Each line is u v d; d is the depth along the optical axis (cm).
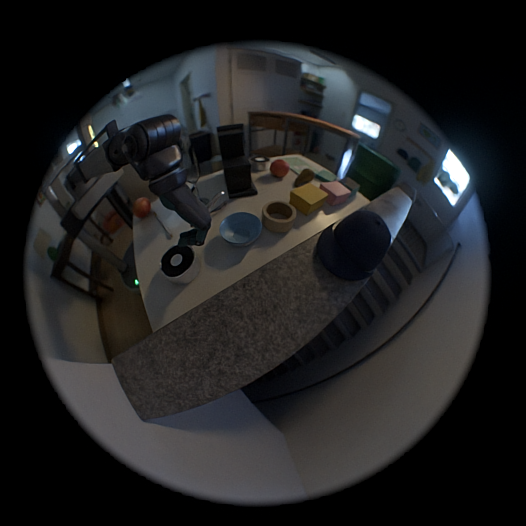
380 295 162.8
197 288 32.6
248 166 37.5
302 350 215.6
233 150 37.8
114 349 79.2
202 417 32.7
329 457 23.1
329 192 43.0
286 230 39.1
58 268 32.9
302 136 193.5
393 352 76.6
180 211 18.8
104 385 10.9
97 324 77.8
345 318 185.6
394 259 147.7
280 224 36.2
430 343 40.3
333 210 45.3
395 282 152.1
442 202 66.6
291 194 41.1
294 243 38.3
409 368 45.1
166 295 31.6
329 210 45.1
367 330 155.1
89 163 8.5
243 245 34.8
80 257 77.4
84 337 51.5
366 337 142.2
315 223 41.9
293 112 121.7
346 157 267.6
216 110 91.0
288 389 158.4
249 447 31.5
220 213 42.8
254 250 37.1
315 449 36.6
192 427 24.2
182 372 19.7
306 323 24.1
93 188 26.6
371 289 166.8
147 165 11.3
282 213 42.5
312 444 43.3
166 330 22.8
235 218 38.5
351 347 152.0
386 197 46.4
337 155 216.2
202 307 25.0
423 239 141.9
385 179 83.7
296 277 27.7
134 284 82.4
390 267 156.2
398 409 24.5
